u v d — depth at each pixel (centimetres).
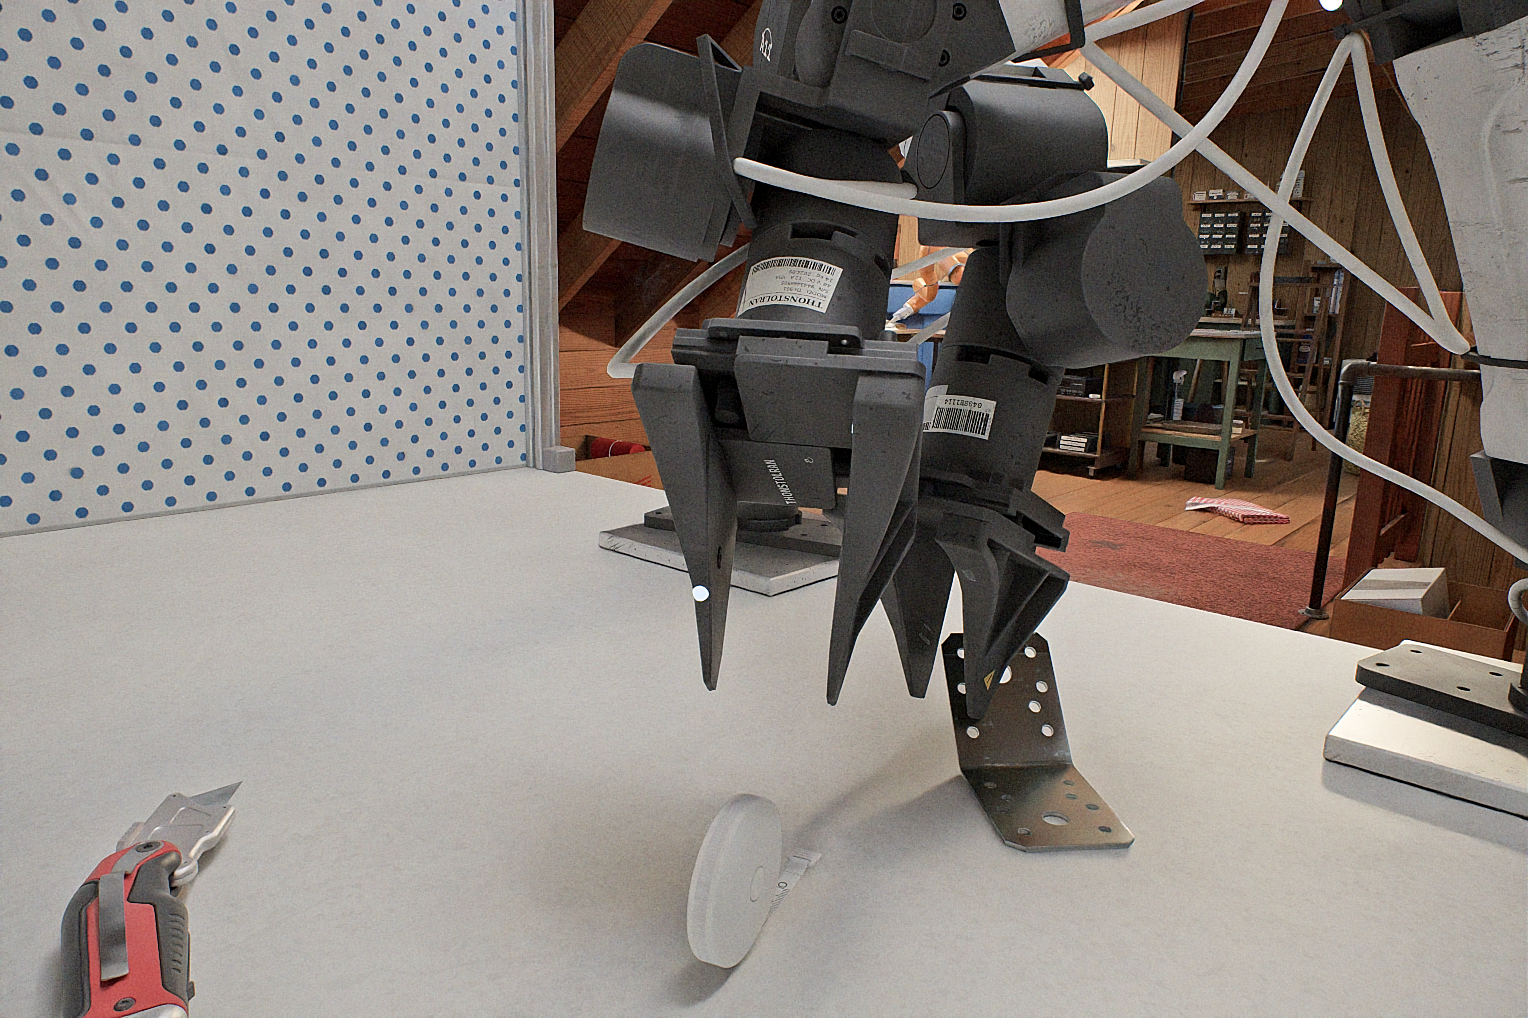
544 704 53.0
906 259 632.3
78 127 81.9
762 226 38.2
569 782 44.9
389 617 65.9
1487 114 40.8
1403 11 41.7
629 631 64.5
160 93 85.8
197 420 92.2
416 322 106.8
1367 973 33.6
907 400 30.5
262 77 91.7
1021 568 46.0
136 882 33.2
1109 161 520.0
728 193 37.0
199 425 92.4
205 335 91.5
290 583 72.5
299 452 99.7
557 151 261.9
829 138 38.6
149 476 89.9
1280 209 42.1
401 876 37.5
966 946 34.4
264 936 33.9
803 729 50.9
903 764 47.5
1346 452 49.9
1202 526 425.0
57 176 81.4
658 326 39.9
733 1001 31.4
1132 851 40.6
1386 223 745.9
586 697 54.1
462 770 45.7
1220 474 506.3
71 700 51.9
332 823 41.0
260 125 92.2
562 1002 31.2
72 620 63.6
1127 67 528.4
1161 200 37.9
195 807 39.3
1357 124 749.0
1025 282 40.4
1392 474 49.7
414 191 104.3
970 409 43.5
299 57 93.8
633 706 53.1
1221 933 35.5
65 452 84.8
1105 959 33.9
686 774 45.9
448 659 58.9
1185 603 314.9
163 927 31.0
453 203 107.8
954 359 44.7
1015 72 47.2
